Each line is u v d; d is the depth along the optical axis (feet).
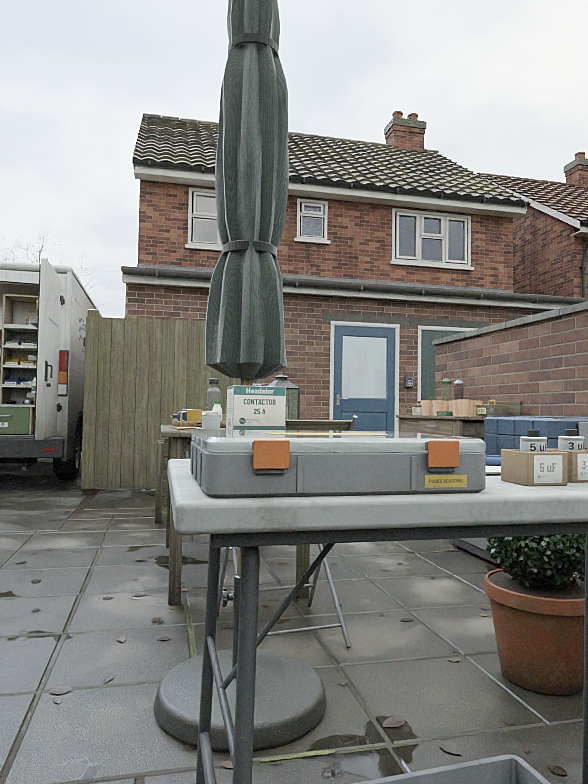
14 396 19.989
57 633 6.988
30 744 4.659
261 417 3.467
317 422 6.706
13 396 19.982
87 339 18.177
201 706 3.434
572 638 5.526
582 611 5.469
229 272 5.279
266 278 5.285
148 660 6.252
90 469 18.055
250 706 2.111
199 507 1.933
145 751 4.590
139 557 10.585
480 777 3.309
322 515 2.027
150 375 18.410
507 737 4.870
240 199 5.292
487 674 6.076
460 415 12.542
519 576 5.782
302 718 4.846
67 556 10.586
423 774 3.206
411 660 6.391
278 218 5.526
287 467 2.026
